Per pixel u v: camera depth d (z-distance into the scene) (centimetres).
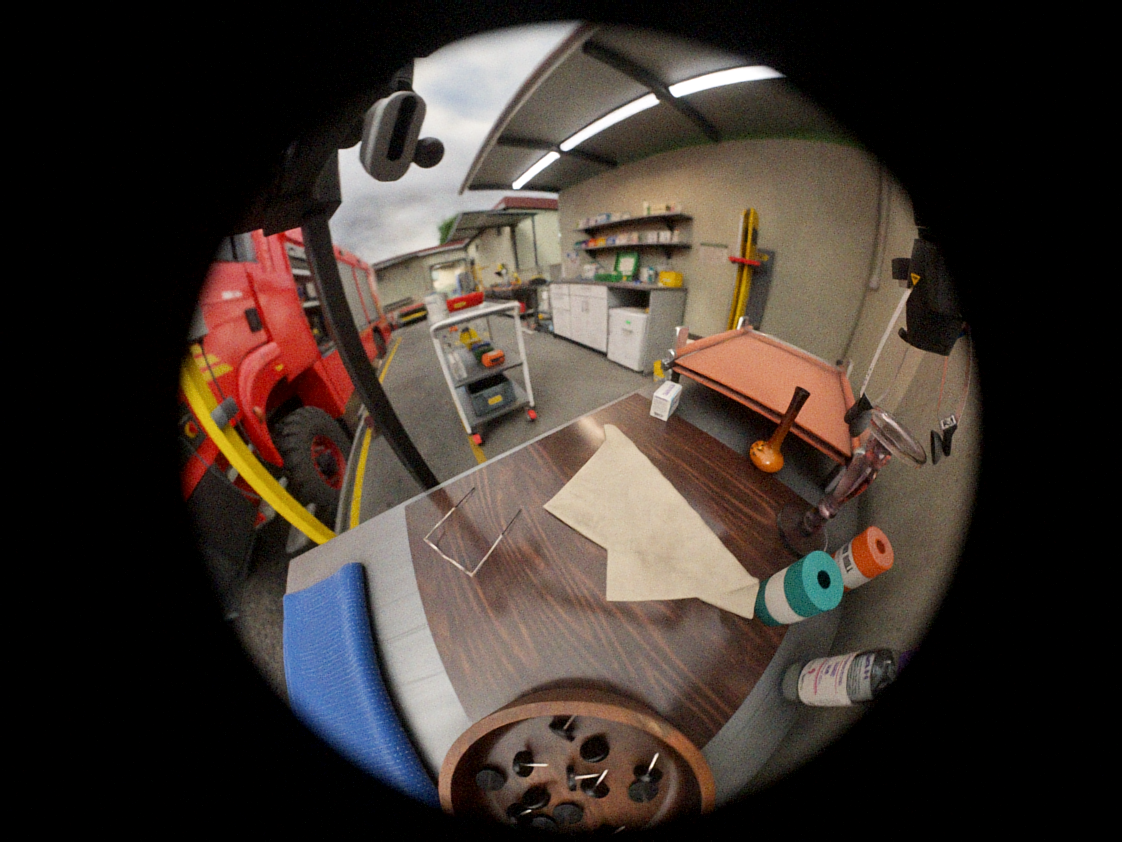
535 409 184.1
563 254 320.7
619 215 190.7
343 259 193.9
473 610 22.8
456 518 34.2
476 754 6.9
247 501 33.2
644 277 215.5
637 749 8.6
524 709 10.4
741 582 22.5
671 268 195.3
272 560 79.2
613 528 32.5
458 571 27.0
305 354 110.8
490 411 149.4
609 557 28.6
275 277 56.9
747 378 47.6
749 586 22.2
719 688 13.1
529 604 24.1
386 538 29.6
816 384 47.0
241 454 24.5
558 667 17.8
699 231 151.2
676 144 105.7
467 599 23.9
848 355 89.5
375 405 28.4
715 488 37.0
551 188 239.1
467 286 952.4
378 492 116.1
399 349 423.8
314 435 114.4
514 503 37.0
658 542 30.1
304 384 124.1
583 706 10.8
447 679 14.8
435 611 21.8
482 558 29.0
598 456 45.0
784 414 32.5
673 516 33.4
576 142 113.3
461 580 26.0
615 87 44.8
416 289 720.9
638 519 33.5
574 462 44.1
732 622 19.4
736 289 135.7
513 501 37.3
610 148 129.5
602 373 232.0
